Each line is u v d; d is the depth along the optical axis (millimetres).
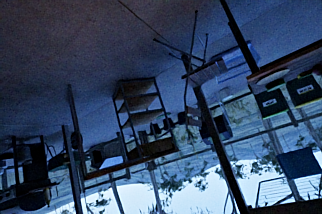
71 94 1961
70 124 3226
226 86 3957
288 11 1953
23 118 2442
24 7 1074
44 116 2583
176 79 2767
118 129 4682
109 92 2488
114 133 4980
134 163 1955
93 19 1298
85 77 1965
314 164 2263
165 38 1749
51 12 1154
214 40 2049
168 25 1591
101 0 1180
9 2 1023
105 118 3508
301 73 1432
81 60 1680
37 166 3303
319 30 2661
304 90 3526
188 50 2082
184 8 1461
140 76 2324
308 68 1360
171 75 2579
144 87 2517
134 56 1874
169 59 2143
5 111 2128
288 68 1191
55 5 1119
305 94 3510
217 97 4661
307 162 2296
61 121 2960
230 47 2324
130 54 1821
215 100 4916
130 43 1664
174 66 2350
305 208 1533
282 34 2422
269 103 3793
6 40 1245
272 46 2692
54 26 1256
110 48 1645
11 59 1417
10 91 1797
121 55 1792
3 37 1217
